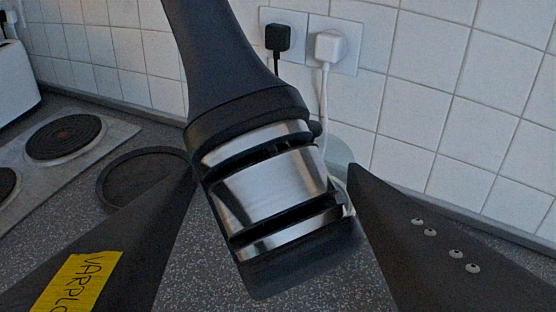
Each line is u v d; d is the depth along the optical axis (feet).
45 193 1.896
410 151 1.952
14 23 2.505
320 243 0.431
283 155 0.446
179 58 2.172
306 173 0.453
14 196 1.844
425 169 1.981
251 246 0.440
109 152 2.232
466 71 1.567
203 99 0.427
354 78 1.822
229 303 1.547
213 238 1.797
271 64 1.958
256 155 0.492
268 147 0.505
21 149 2.197
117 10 2.103
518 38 1.373
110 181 1.958
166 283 1.584
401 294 0.304
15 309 0.194
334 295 1.625
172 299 1.530
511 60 1.445
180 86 2.315
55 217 1.794
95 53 2.435
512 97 1.545
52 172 2.036
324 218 0.451
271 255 0.429
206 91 0.428
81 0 2.155
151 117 2.533
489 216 1.983
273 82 0.441
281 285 0.471
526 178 1.752
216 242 1.781
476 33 1.441
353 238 0.451
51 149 2.138
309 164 0.458
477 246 0.299
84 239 0.282
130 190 1.917
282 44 1.739
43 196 1.877
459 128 1.755
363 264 1.763
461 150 1.822
